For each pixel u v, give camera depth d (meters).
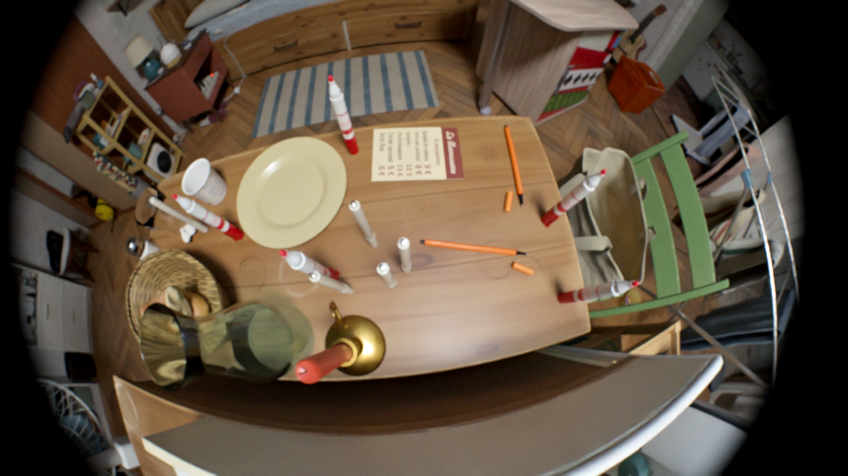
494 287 0.348
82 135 0.502
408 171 0.403
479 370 0.422
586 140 1.304
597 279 0.438
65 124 0.365
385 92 1.404
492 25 1.026
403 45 1.564
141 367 0.901
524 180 0.398
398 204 0.388
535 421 0.169
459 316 0.338
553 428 0.146
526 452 0.125
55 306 0.540
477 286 0.350
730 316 0.317
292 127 1.346
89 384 0.657
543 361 0.373
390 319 0.339
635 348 0.427
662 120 1.417
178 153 1.295
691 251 0.372
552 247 0.363
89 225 1.158
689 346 0.433
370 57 1.520
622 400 0.138
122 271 1.095
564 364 0.320
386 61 1.500
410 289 0.351
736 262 0.332
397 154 0.413
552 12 0.590
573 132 1.320
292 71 1.513
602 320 0.994
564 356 0.362
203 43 1.012
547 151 1.274
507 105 1.374
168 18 0.815
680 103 1.545
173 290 0.261
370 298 0.348
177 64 0.855
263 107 1.415
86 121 0.453
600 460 0.081
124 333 0.959
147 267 0.300
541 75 0.986
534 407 0.199
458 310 0.340
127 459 0.149
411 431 0.202
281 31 1.260
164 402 0.192
